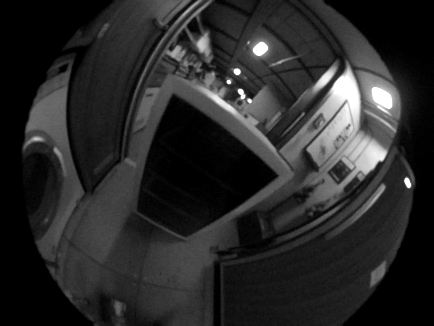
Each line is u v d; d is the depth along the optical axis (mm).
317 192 820
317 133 618
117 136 552
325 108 492
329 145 653
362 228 139
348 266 111
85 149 291
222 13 531
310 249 289
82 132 233
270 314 193
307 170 839
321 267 204
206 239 865
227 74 3952
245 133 275
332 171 739
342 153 683
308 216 733
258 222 992
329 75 358
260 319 195
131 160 876
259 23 469
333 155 724
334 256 187
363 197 180
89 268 182
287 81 1435
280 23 358
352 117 463
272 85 2043
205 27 854
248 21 543
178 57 1410
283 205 1106
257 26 534
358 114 422
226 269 573
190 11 202
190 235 665
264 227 975
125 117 552
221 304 395
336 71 312
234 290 423
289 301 195
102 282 186
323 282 154
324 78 388
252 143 287
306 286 196
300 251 320
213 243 874
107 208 508
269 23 436
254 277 404
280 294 249
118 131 536
